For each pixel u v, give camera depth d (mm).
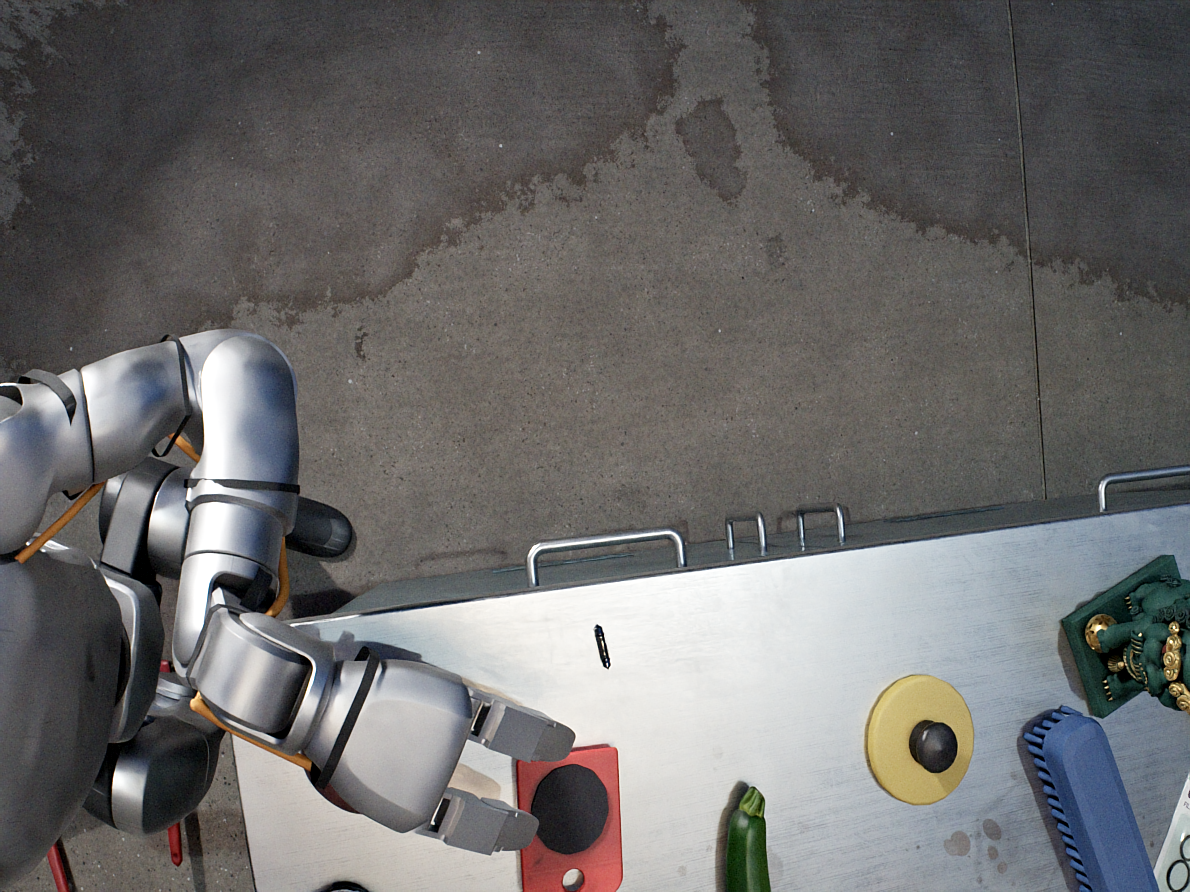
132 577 835
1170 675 836
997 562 923
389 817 575
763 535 1174
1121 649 920
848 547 881
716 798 842
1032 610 937
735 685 844
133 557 834
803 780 868
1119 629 901
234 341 590
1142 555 976
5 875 509
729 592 839
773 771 858
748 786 851
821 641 868
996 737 930
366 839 752
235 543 561
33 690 506
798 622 860
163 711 1023
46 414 487
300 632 553
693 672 831
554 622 792
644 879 825
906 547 891
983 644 921
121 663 783
